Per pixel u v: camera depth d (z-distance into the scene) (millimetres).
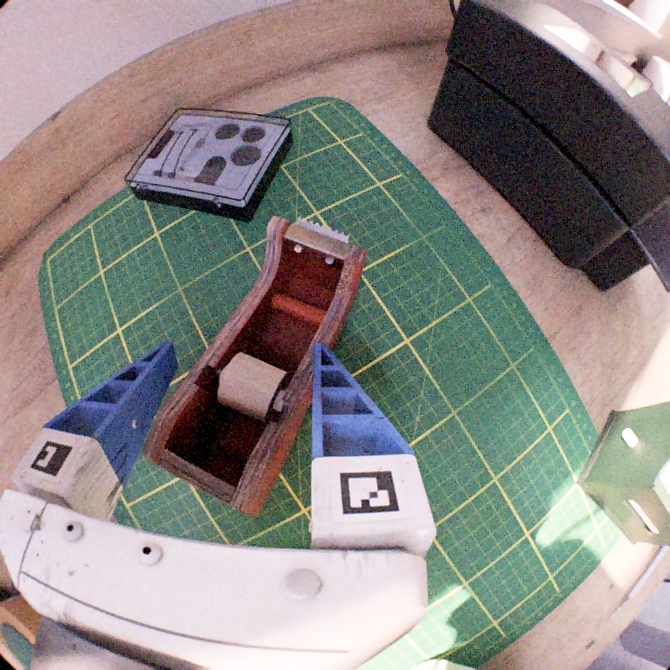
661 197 115
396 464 77
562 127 148
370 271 211
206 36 181
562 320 213
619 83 111
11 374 180
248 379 140
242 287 205
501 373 199
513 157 198
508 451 186
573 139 147
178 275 205
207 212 216
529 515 175
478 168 235
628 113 102
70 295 198
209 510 169
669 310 225
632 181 128
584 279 224
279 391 149
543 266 223
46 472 59
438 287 211
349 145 239
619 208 156
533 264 223
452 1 228
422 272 213
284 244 163
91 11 102
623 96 106
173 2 142
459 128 220
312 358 152
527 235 229
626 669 632
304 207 221
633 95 110
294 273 195
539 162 182
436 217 225
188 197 202
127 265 205
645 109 107
